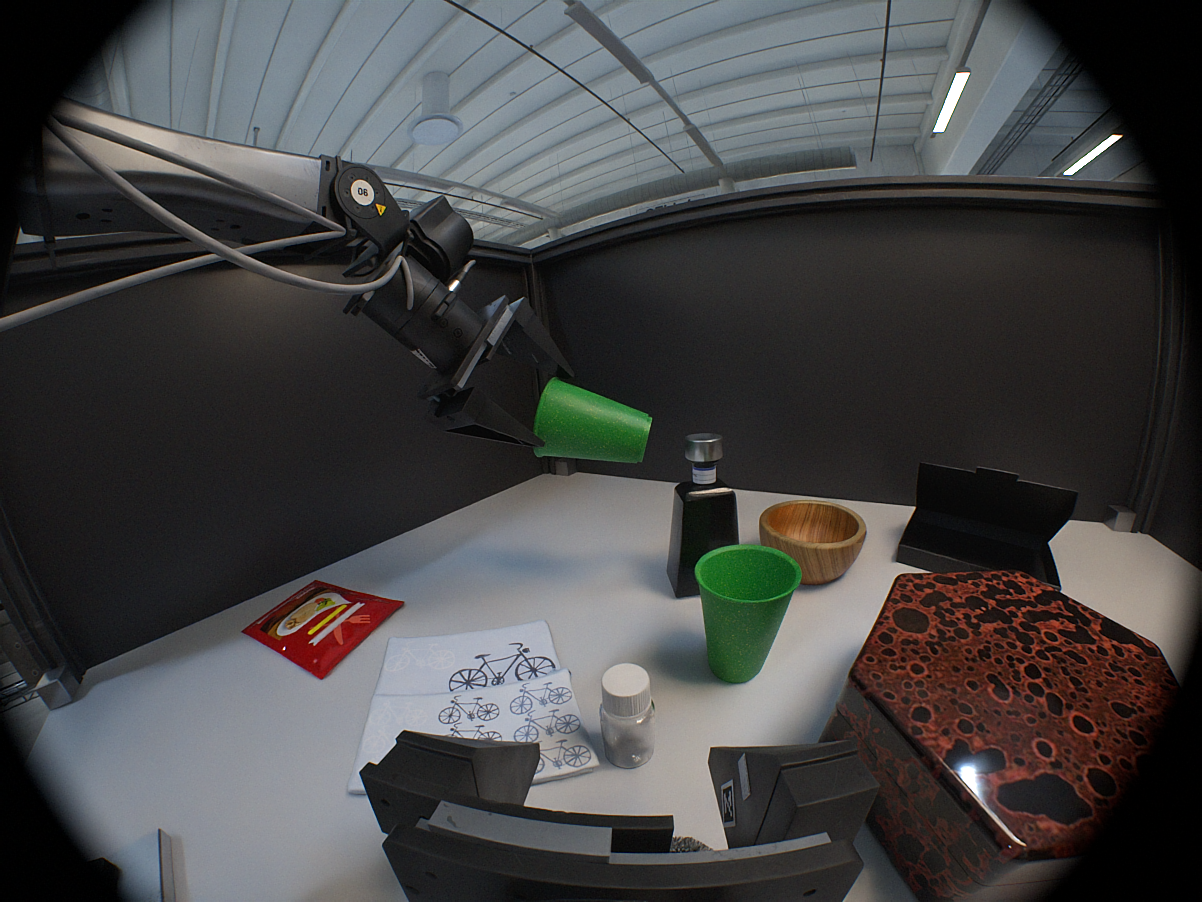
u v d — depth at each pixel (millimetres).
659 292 706
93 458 226
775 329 595
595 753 210
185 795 120
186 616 329
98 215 63
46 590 158
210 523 374
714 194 7189
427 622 397
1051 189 198
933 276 394
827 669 257
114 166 54
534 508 739
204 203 106
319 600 411
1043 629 119
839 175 5397
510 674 305
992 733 86
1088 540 244
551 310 874
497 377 828
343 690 278
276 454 463
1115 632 81
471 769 79
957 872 54
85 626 197
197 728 184
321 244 203
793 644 299
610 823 58
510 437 353
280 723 221
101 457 235
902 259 419
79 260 158
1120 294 179
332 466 544
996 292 330
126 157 57
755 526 554
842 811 54
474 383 778
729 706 248
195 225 115
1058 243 231
